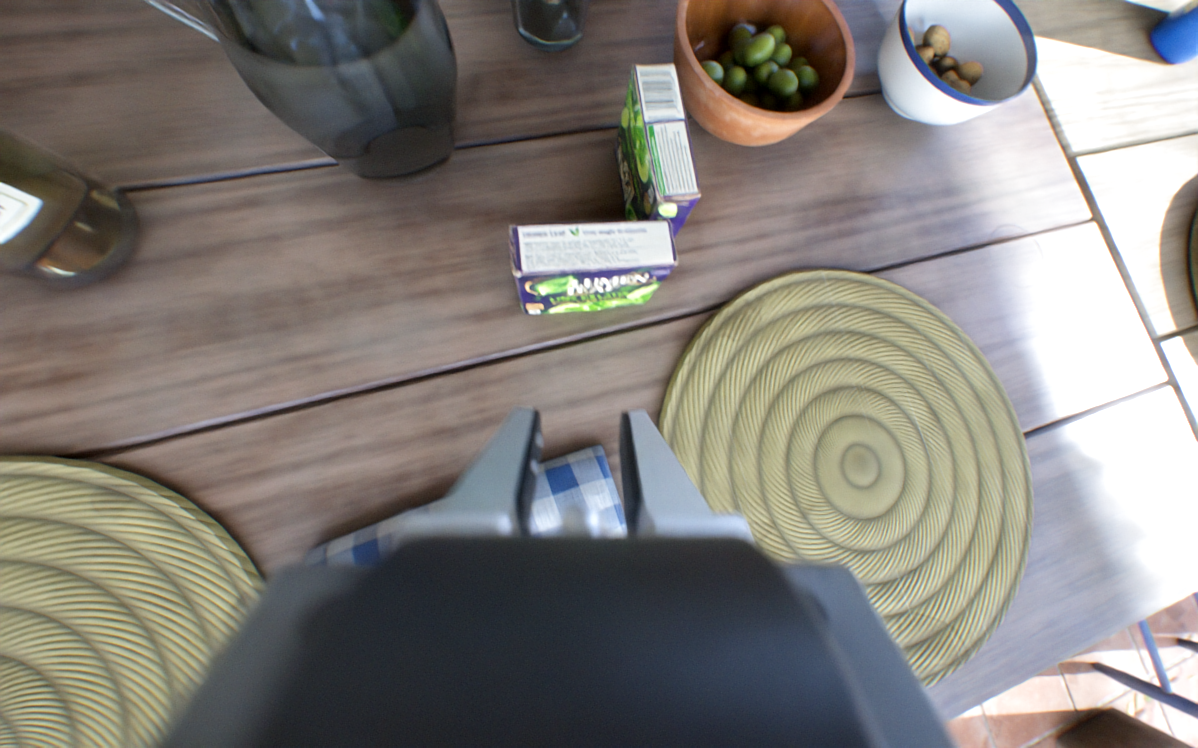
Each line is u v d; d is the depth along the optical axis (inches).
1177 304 13.79
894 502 10.62
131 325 8.79
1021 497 11.24
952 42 13.29
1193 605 46.36
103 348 8.64
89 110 9.43
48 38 9.57
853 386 11.03
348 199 10.01
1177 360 13.35
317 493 8.79
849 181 12.53
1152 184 14.64
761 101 11.55
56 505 7.85
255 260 9.42
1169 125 15.36
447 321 9.86
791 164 12.29
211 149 9.70
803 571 1.97
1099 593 11.36
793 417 10.59
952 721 39.67
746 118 9.83
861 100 13.18
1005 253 13.00
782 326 11.01
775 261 11.61
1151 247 14.08
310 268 9.58
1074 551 11.48
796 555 9.96
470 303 10.03
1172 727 43.26
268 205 9.68
